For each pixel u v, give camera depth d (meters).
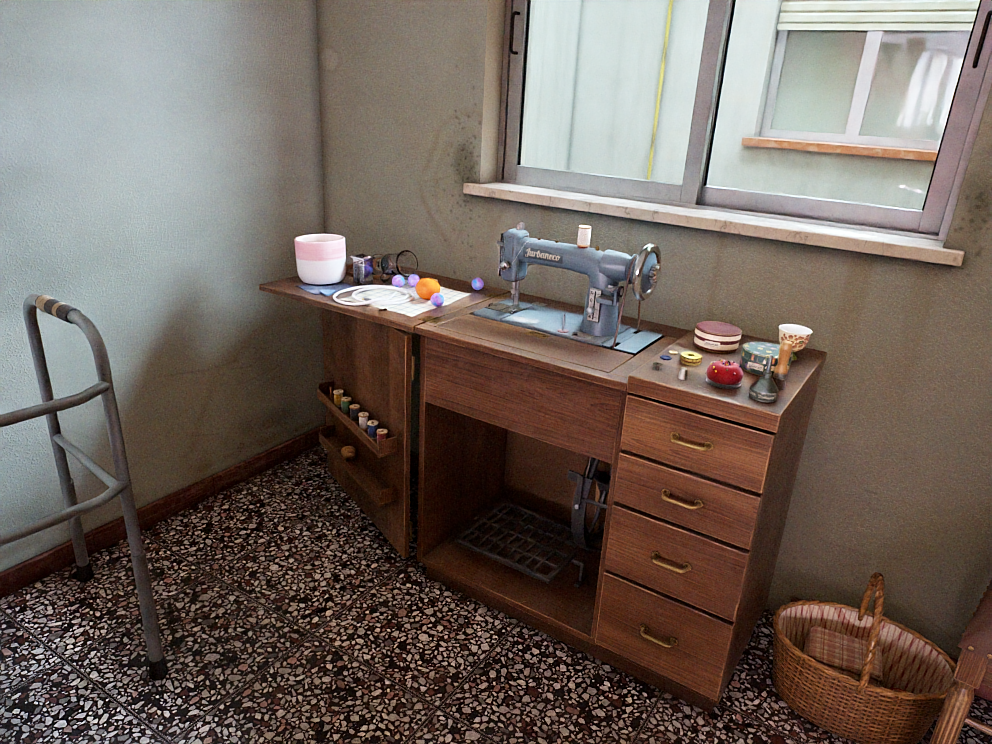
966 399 1.621
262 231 2.336
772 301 1.788
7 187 1.700
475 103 2.083
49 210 1.788
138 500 2.198
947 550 1.733
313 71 2.351
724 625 1.539
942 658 1.651
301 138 2.376
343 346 2.133
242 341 2.377
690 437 1.457
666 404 1.473
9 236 1.728
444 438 1.981
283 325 2.508
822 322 1.738
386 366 1.902
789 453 1.605
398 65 2.191
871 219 1.741
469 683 1.724
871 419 1.741
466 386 1.767
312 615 1.912
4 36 1.624
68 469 1.823
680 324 1.935
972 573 1.717
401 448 1.909
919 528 1.753
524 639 1.870
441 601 1.989
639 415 1.506
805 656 1.619
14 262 1.751
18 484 1.889
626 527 1.604
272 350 2.494
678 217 1.825
